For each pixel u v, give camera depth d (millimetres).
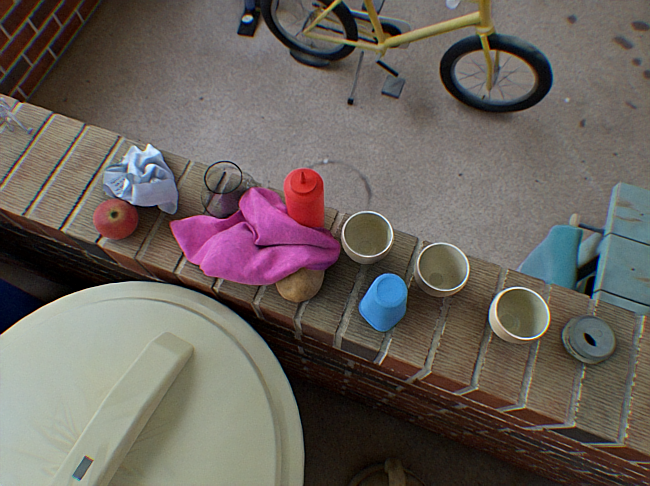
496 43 1603
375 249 790
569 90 2001
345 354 869
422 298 773
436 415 1142
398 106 1976
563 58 2062
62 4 1996
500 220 1787
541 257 1263
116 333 750
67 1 2015
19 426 692
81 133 894
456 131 1931
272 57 2072
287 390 750
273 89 2010
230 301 818
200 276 788
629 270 1060
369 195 1827
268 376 752
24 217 835
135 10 2170
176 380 716
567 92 1998
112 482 659
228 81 2026
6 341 774
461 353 741
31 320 788
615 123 1941
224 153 1897
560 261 1176
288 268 713
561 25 2129
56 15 1986
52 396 706
